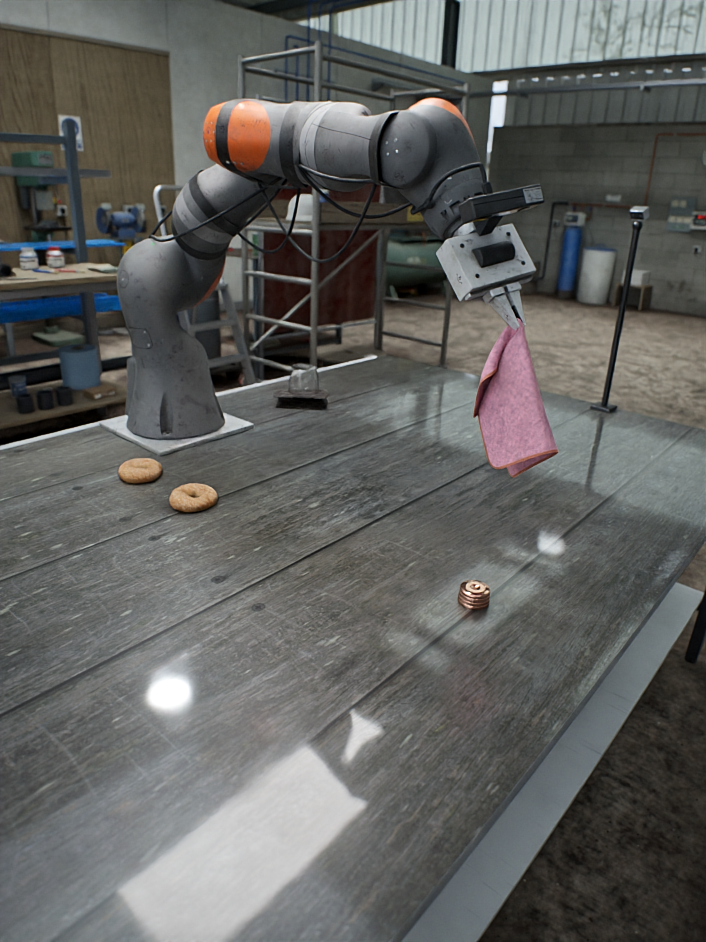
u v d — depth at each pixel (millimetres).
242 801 619
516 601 955
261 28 6512
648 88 7040
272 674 790
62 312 3632
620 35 8507
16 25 4894
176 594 940
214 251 1328
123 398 3354
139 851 564
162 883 538
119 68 5594
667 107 8371
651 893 1240
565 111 9312
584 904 1219
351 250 4811
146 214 6216
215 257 1353
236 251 4764
